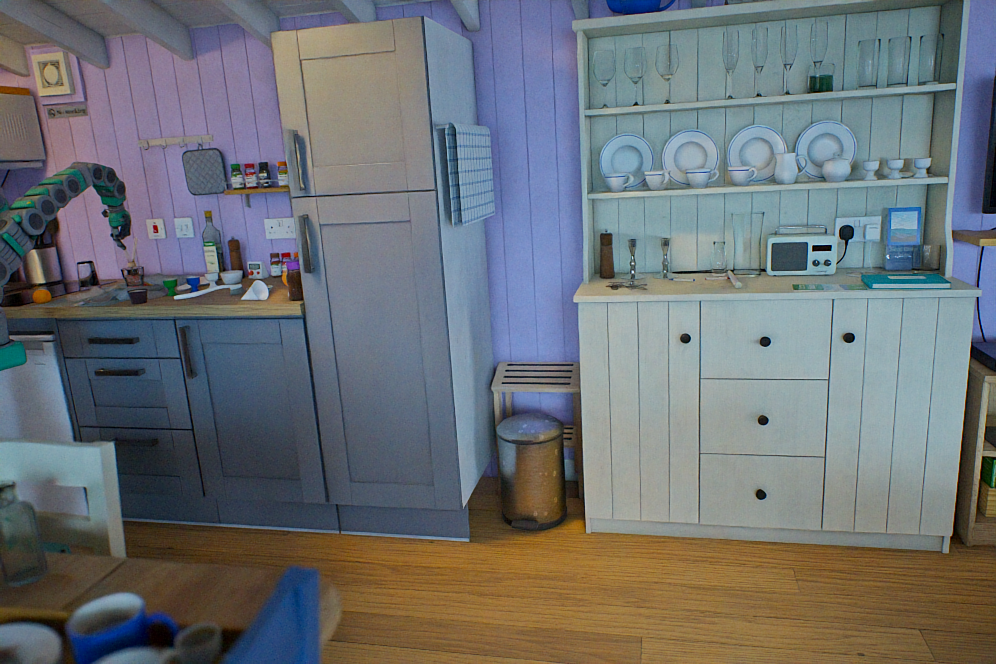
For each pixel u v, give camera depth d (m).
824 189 2.534
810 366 2.280
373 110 2.238
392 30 2.159
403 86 2.193
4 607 0.969
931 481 2.287
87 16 2.827
